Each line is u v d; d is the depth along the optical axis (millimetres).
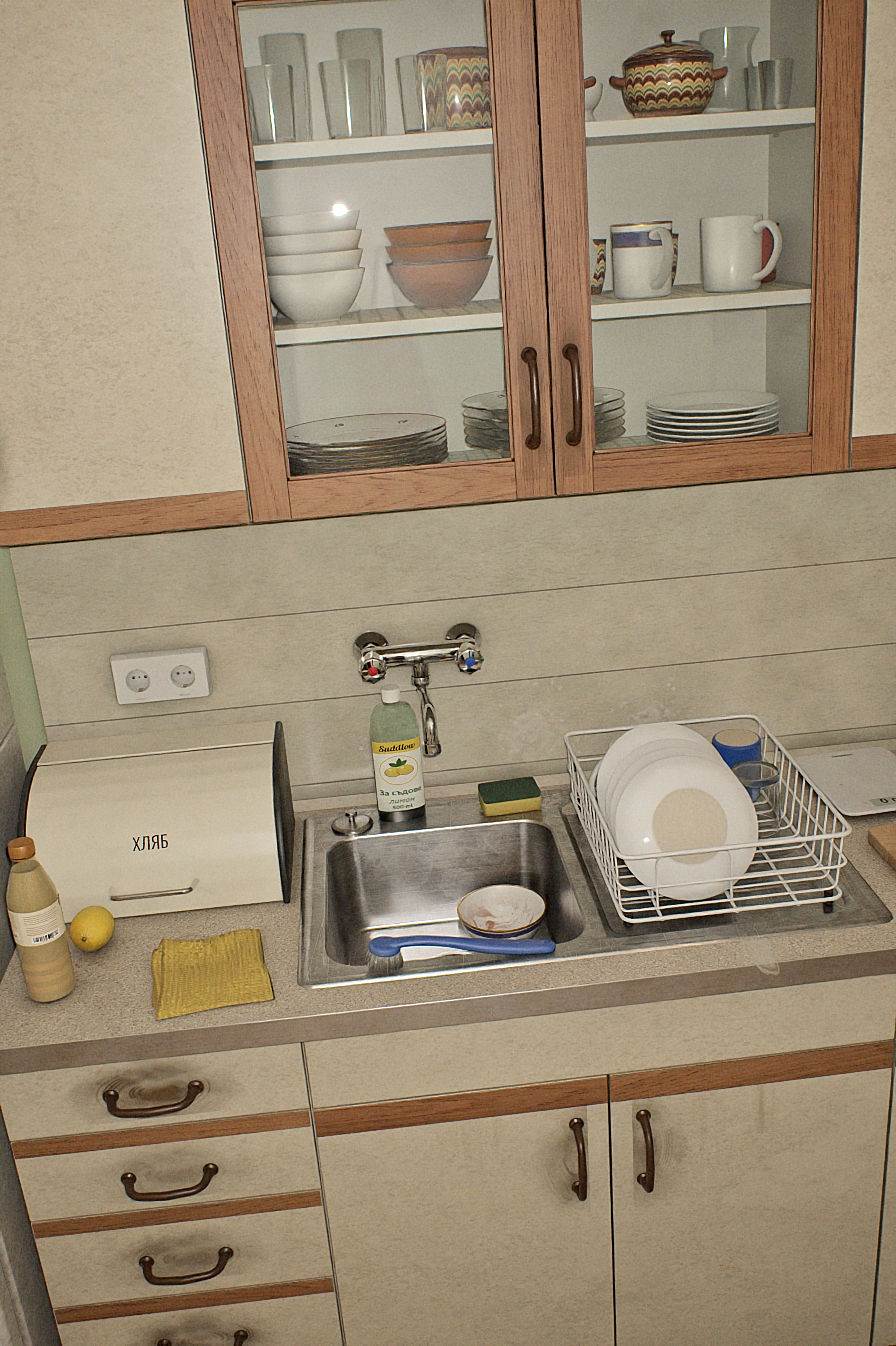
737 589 2027
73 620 1946
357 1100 1640
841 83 1488
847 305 1582
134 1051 1533
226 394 1552
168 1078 1600
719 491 1967
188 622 1963
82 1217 1669
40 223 1463
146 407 1549
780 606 2044
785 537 2003
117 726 2013
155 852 1778
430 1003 1547
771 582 2028
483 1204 1721
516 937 1877
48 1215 1662
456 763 2090
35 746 2020
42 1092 1592
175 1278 1666
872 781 1990
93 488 1578
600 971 1584
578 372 1540
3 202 1452
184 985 1605
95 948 1690
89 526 1593
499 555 1971
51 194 1454
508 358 1572
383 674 1907
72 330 1509
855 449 1648
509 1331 1809
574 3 1432
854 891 1714
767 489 1973
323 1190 1713
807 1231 1794
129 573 1928
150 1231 1686
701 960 1591
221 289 1523
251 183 1469
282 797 1839
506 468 1617
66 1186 1647
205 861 1779
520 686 2052
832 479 1976
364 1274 1746
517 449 1609
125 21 1397
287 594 1962
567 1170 1713
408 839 1978
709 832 1684
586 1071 1657
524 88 1460
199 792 1813
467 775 2100
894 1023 1676
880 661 2095
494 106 1467
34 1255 1766
